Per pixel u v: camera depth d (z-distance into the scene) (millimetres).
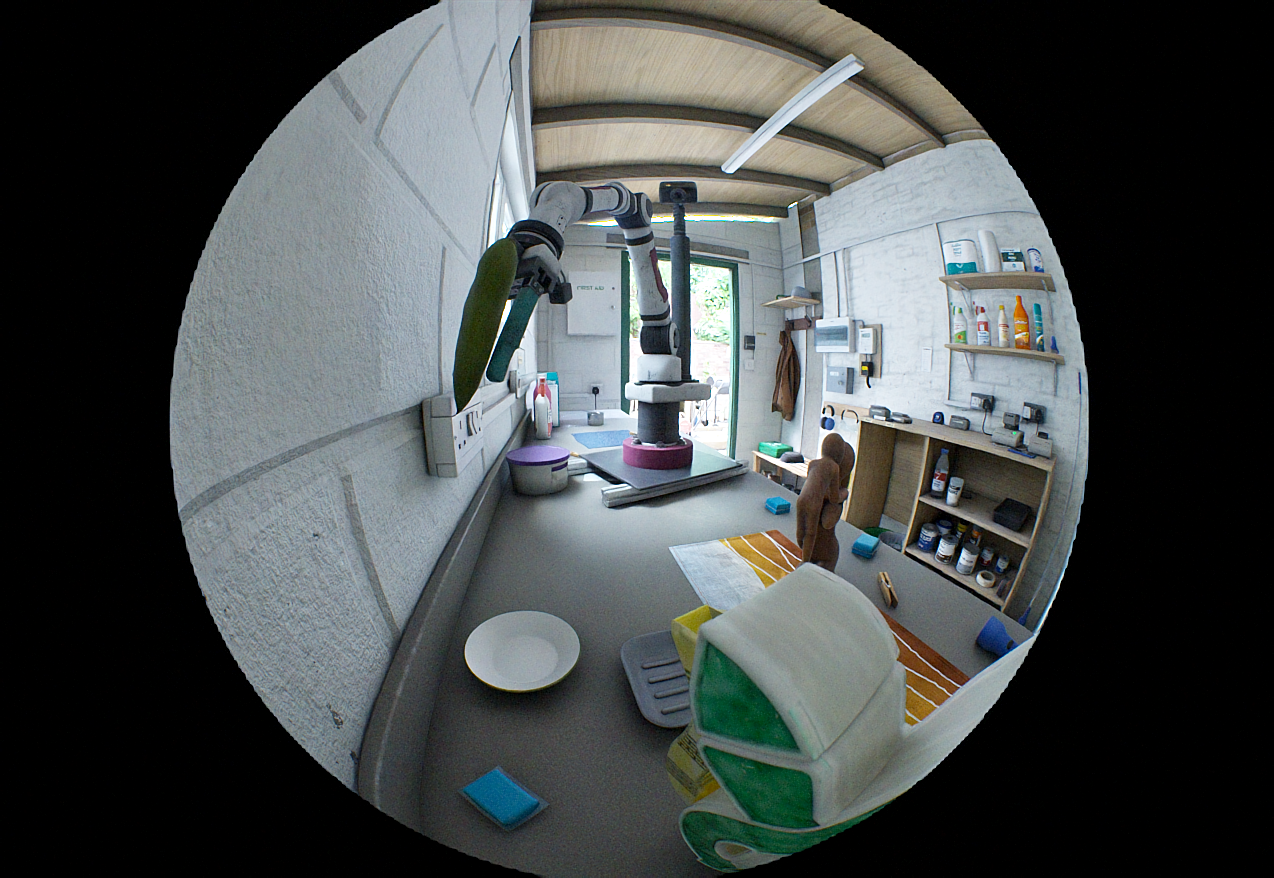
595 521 580
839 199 1882
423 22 71
